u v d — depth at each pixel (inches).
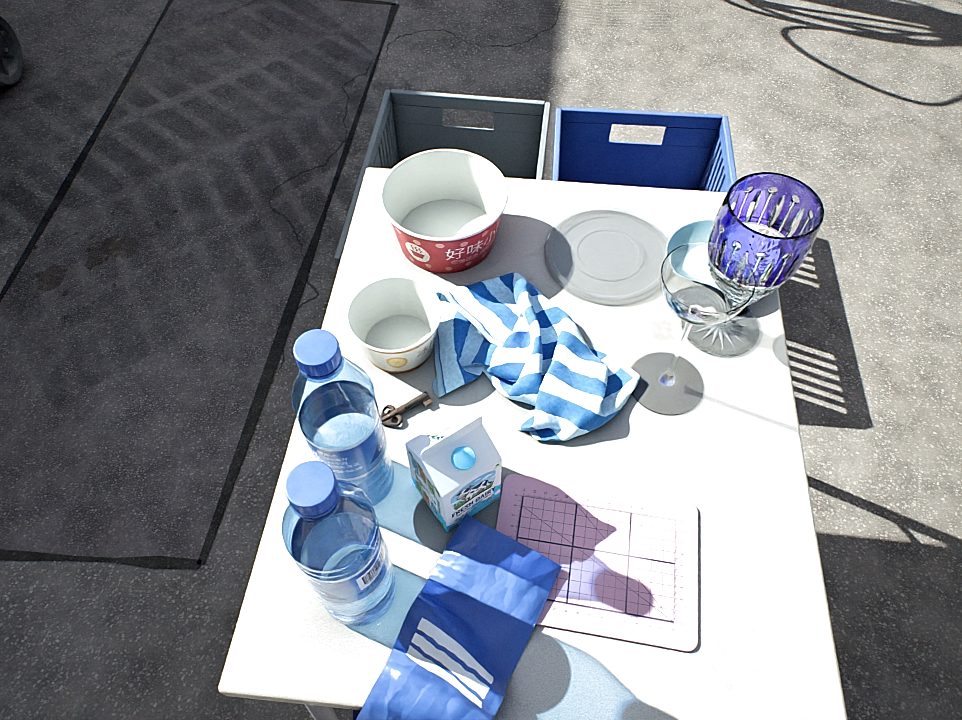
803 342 57.48
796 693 23.25
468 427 23.64
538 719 22.81
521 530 26.03
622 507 26.51
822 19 81.50
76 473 51.29
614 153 61.75
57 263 61.93
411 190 34.02
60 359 56.57
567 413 27.99
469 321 30.79
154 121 72.06
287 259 62.23
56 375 55.76
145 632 45.43
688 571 25.23
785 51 78.36
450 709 22.86
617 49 78.75
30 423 53.48
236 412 53.95
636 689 23.29
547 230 34.29
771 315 31.50
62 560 47.89
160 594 46.70
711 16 82.00
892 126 71.59
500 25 81.22
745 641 24.10
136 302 59.64
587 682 23.39
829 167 68.48
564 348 29.35
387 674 23.45
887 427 53.32
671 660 23.76
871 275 61.24
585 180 64.47
